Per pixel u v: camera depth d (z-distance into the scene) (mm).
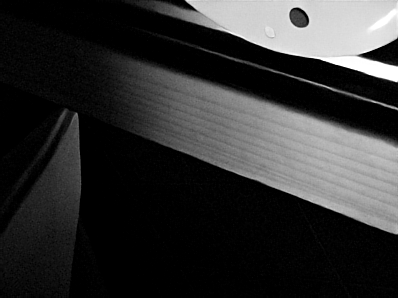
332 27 297
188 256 2523
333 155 382
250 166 424
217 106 410
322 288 2207
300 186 410
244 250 2317
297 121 382
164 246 2572
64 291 108
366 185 381
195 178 2243
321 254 2115
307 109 377
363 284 2092
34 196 93
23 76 501
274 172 415
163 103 435
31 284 94
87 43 442
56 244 102
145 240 2621
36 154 98
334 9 292
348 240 2015
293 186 413
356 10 286
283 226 2138
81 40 444
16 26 472
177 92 422
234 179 2137
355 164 377
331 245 2067
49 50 467
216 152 434
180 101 425
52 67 476
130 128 468
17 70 501
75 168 111
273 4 307
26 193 90
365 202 389
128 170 2419
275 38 318
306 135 384
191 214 2364
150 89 434
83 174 2593
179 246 2517
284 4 304
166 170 2300
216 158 437
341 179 389
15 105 2261
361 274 2068
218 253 2409
